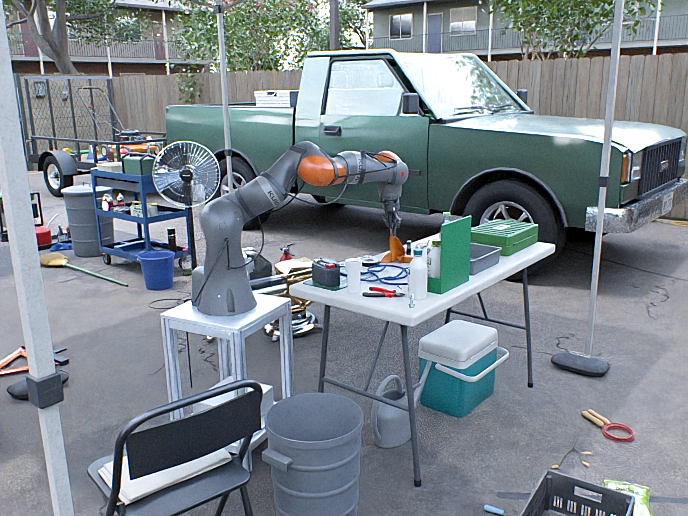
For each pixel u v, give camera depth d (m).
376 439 2.748
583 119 5.446
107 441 2.829
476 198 5.030
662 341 3.813
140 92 12.988
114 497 1.586
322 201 8.199
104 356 3.735
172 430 1.529
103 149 9.557
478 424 2.918
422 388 2.942
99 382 3.403
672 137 5.079
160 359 3.680
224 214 2.426
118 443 1.471
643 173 4.573
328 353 3.723
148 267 4.879
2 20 0.951
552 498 2.291
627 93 7.193
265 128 6.364
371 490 2.455
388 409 2.713
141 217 5.113
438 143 5.138
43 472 2.607
